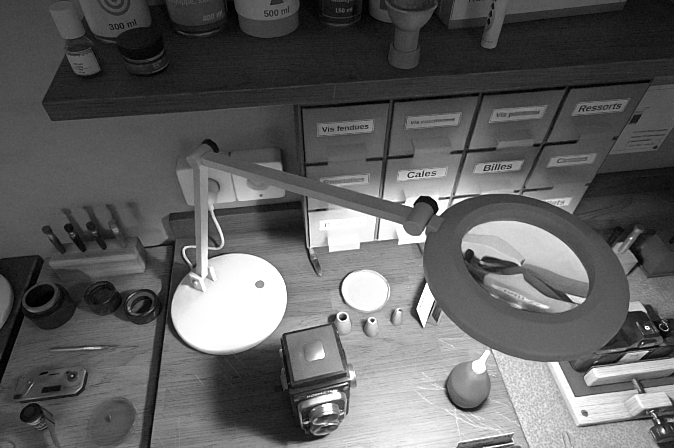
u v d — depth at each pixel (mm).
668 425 596
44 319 732
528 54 491
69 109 436
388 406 659
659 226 887
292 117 717
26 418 624
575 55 490
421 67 473
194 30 502
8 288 805
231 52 491
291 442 626
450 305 336
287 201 856
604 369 641
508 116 574
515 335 317
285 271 812
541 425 639
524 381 680
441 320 750
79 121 673
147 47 438
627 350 634
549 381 680
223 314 731
